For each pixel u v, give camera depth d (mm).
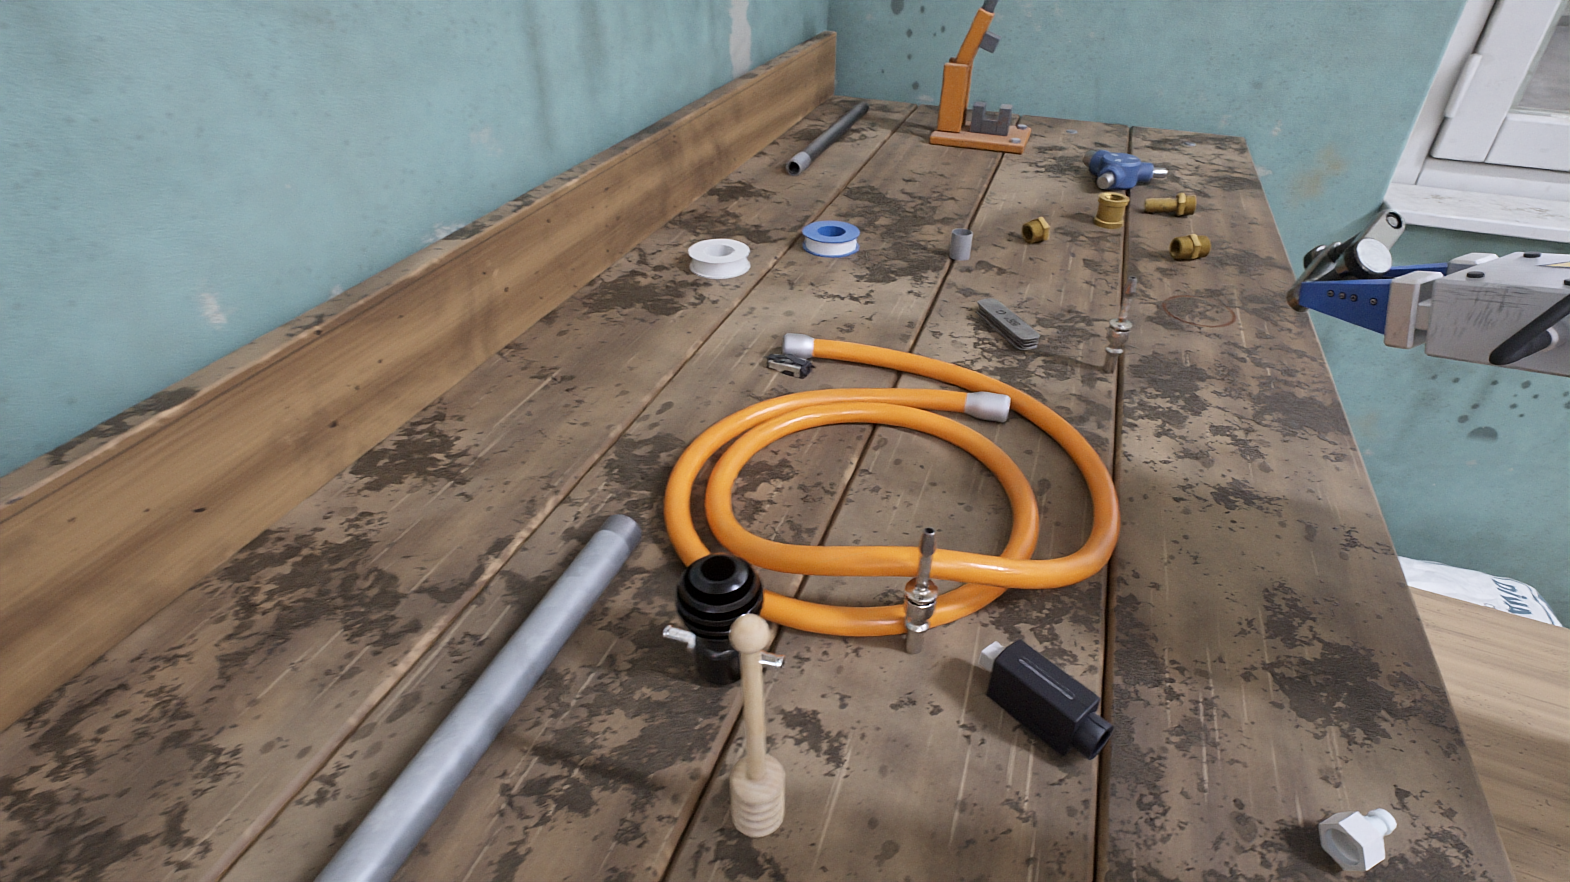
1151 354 632
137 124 377
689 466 485
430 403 556
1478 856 317
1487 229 1125
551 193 638
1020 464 515
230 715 356
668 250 775
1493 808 476
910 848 315
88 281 371
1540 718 527
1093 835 323
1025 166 1007
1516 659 566
